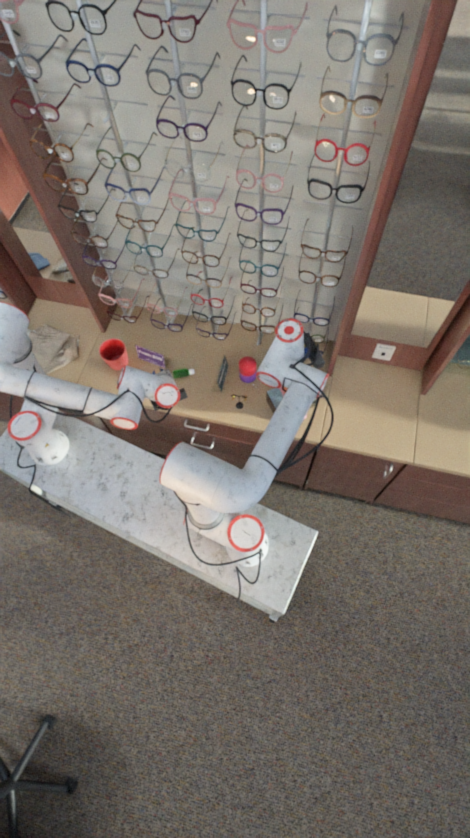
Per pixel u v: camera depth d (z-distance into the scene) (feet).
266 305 5.842
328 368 5.835
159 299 6.078
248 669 6.682
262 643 6.826
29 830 5.937
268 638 6.853
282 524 5.247
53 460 5.562
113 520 5.309
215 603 7.081
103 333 6.297
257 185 4.300
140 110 3.917
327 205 3.981
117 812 5.998
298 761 6.194
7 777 5.889
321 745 6.266
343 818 5.922
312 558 7.343
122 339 6.246
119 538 7.546
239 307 6.011
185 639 6.871
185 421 6.074
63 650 6.842
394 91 3.325
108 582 7.249
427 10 2.495
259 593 4.930
